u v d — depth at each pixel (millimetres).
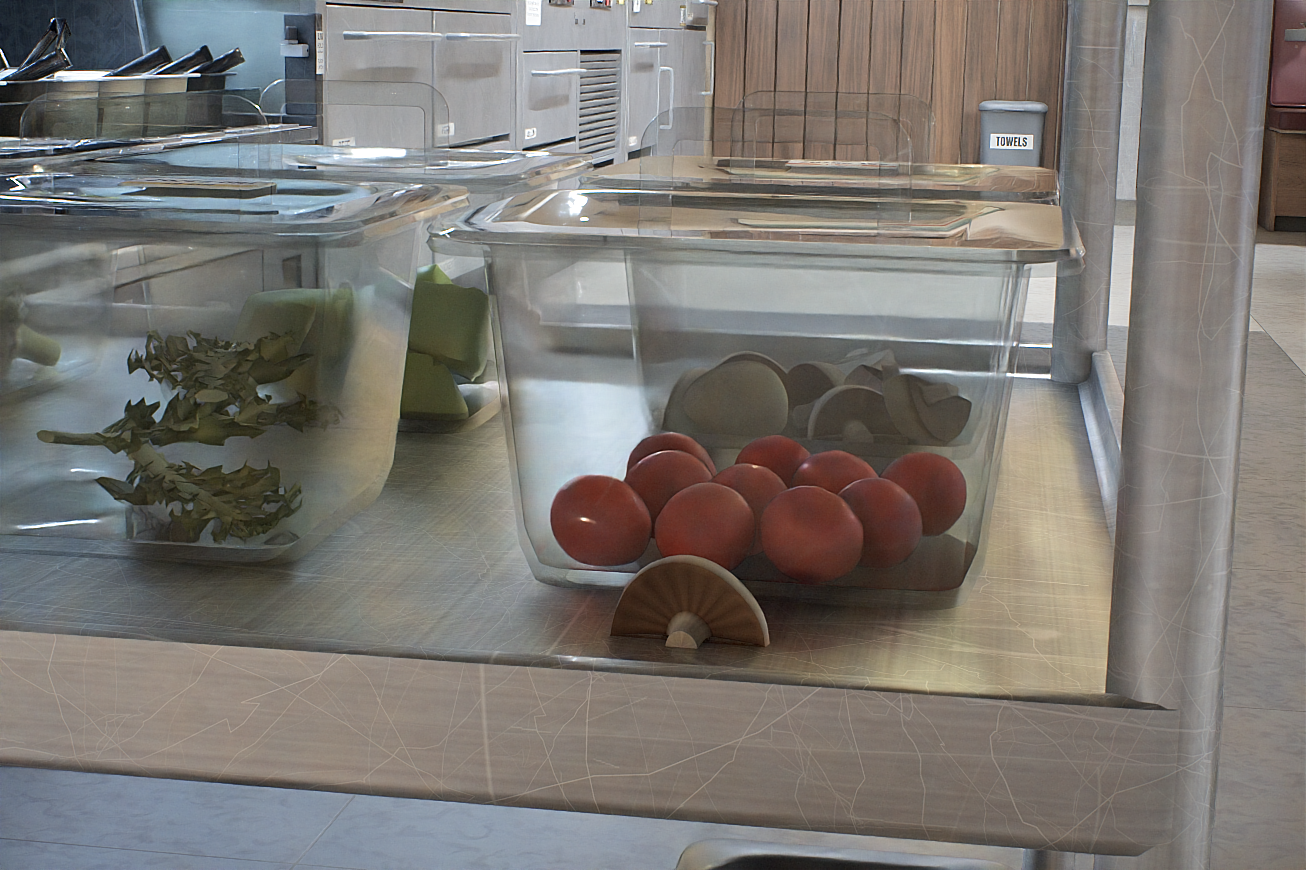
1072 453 792
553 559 617
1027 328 4968
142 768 487
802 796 460
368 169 3905
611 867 1703
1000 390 932
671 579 536
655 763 464
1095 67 926
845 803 459
